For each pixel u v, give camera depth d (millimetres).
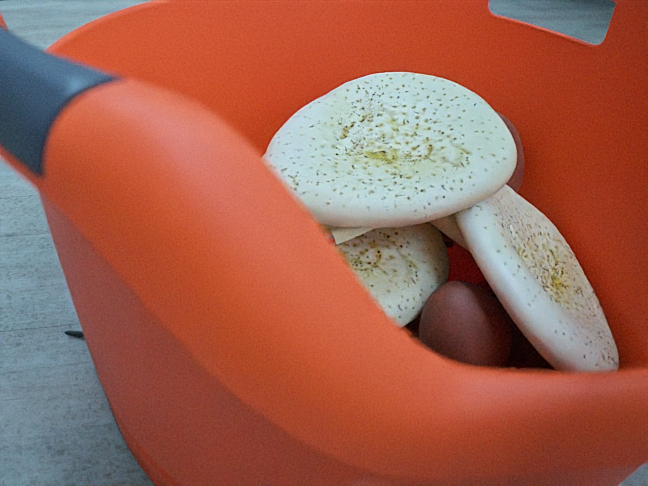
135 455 307
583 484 167
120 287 188
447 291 325
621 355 315
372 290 354
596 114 377
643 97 339
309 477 183
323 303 117
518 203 379
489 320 311
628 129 350
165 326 122
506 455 123
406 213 322
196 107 121
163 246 115
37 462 328
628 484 290
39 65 137
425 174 337
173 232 114
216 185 114
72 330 427
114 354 230
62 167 122
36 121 127
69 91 125
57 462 329
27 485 313
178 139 115
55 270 495
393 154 367
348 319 119
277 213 117
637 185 339
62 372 394
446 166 336
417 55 483
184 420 208
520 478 157
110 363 243
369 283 358
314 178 357
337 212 337
